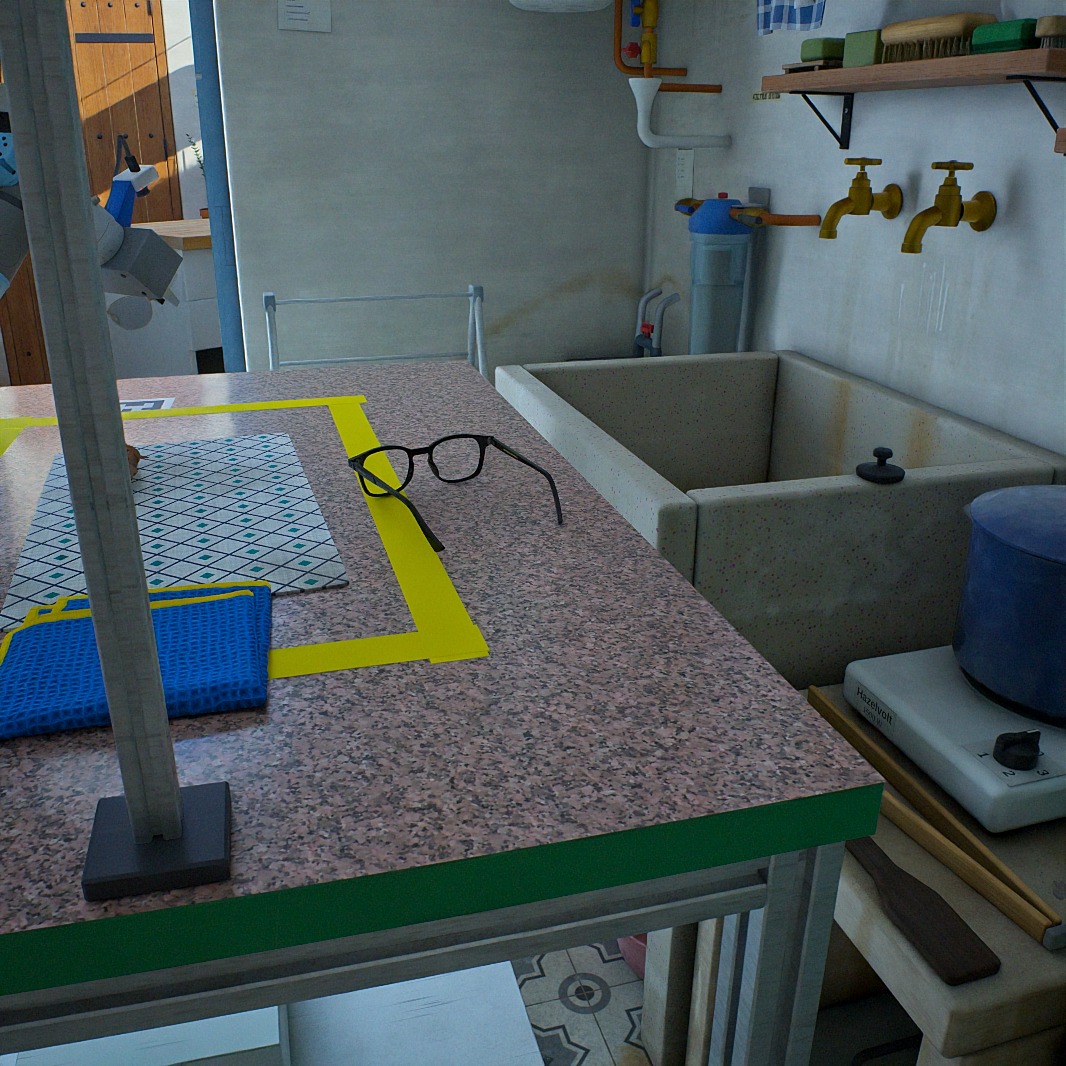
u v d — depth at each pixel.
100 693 0.541
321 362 1.969
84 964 0.406
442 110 2.109
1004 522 0.928
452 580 0.715
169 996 0.439
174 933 0.413
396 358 2.008
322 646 0.621
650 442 1.716
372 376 1.326
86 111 4.482
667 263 2.255
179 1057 0.925
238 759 0.507
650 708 0.555
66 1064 0.914
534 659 0.607
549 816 0.466
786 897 0.516
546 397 1.432
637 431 1.701
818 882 0.518
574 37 2.129
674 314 2.247
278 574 0.718
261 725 0.537
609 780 0.492
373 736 0.528
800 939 0.537
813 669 1.143
